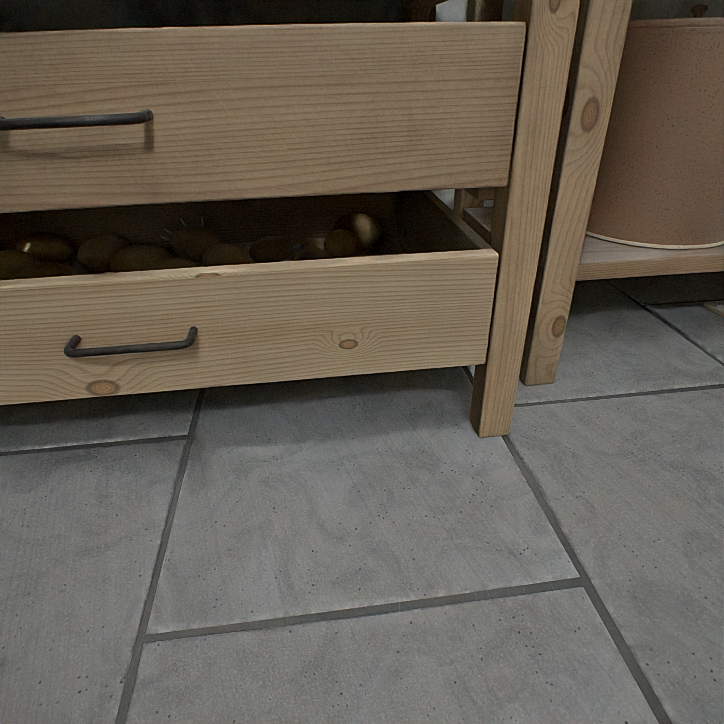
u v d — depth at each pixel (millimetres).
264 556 480
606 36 496
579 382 721
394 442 618
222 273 468
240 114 402
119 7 753
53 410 686
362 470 577
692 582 446
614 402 678
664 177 671
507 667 388
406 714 361
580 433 624
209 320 490
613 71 514
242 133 409
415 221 782
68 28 758
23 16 746
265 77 391
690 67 605
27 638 413
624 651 398
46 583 457
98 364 499
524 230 486
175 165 415
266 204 882
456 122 426
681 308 918
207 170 420
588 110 531
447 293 508
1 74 367
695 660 388
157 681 383
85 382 507
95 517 524
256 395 708
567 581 453
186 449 617
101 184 415
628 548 478
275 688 378
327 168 432
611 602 432
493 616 424
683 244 708
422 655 397
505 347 553
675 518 507
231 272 468
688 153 649
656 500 528
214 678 384
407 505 531
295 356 523
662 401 678
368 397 699
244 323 496
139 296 469
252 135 411
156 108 392
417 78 405
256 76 390
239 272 469
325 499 540
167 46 372
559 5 392
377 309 507
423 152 435
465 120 426
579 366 757
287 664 393
